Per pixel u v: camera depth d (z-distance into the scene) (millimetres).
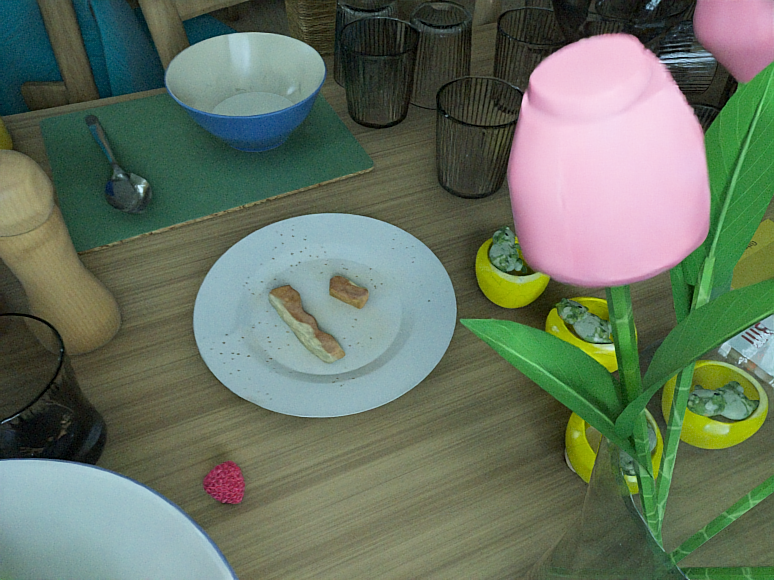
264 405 422
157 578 319
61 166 605
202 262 534
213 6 723
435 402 449
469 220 576
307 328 463
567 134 91
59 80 824
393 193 599
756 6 152
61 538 330
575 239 101
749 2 153
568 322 445
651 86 90
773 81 145
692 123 94
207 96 640
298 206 584
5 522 328
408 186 606
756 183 173
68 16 749
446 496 404
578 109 90
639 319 504
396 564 376
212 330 465
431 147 648
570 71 95
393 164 628
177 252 541
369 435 431
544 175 97
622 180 92
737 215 183
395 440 429
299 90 648
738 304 119
